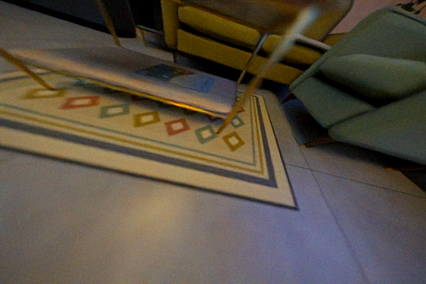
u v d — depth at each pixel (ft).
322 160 1.572
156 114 1.386
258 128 1.739
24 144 0.803
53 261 0.509
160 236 0.649
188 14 1.937
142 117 1.289
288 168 1.297
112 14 3.193
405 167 1.665
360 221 1.036
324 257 0.771
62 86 1.332
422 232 1.117
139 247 0.601
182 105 1.060
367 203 1.212
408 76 0.844
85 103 1.228
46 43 2.072
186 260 0.608
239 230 0.762
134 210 0.703
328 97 1.473
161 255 0.599
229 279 0.598
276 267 0.676
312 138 1.967
